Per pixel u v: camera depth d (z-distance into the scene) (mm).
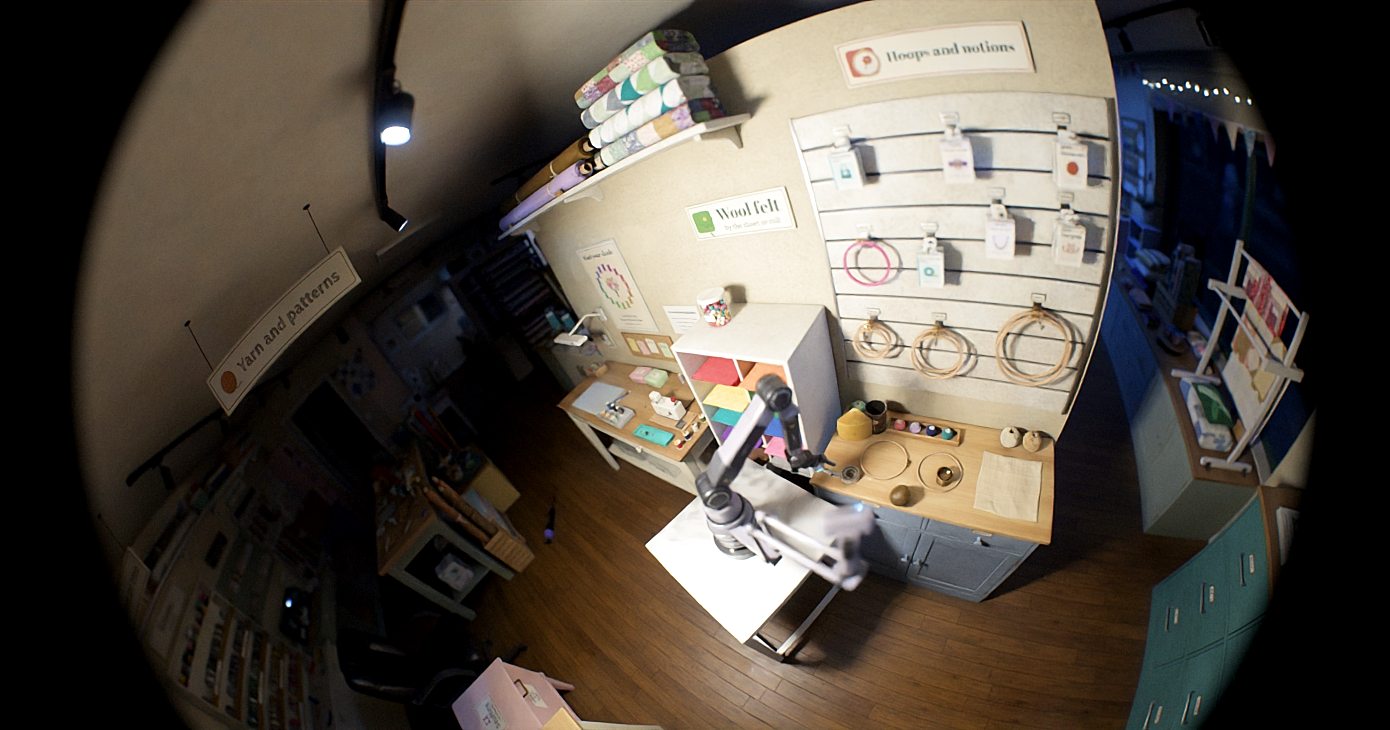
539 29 579
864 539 1317
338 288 718
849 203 890
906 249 869
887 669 1050
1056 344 678
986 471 911
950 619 1089
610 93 822
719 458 957
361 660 809
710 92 801
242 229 334
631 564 2064
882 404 1237
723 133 901
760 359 1100
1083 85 253
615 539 2273
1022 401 860
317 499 2597
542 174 1349
